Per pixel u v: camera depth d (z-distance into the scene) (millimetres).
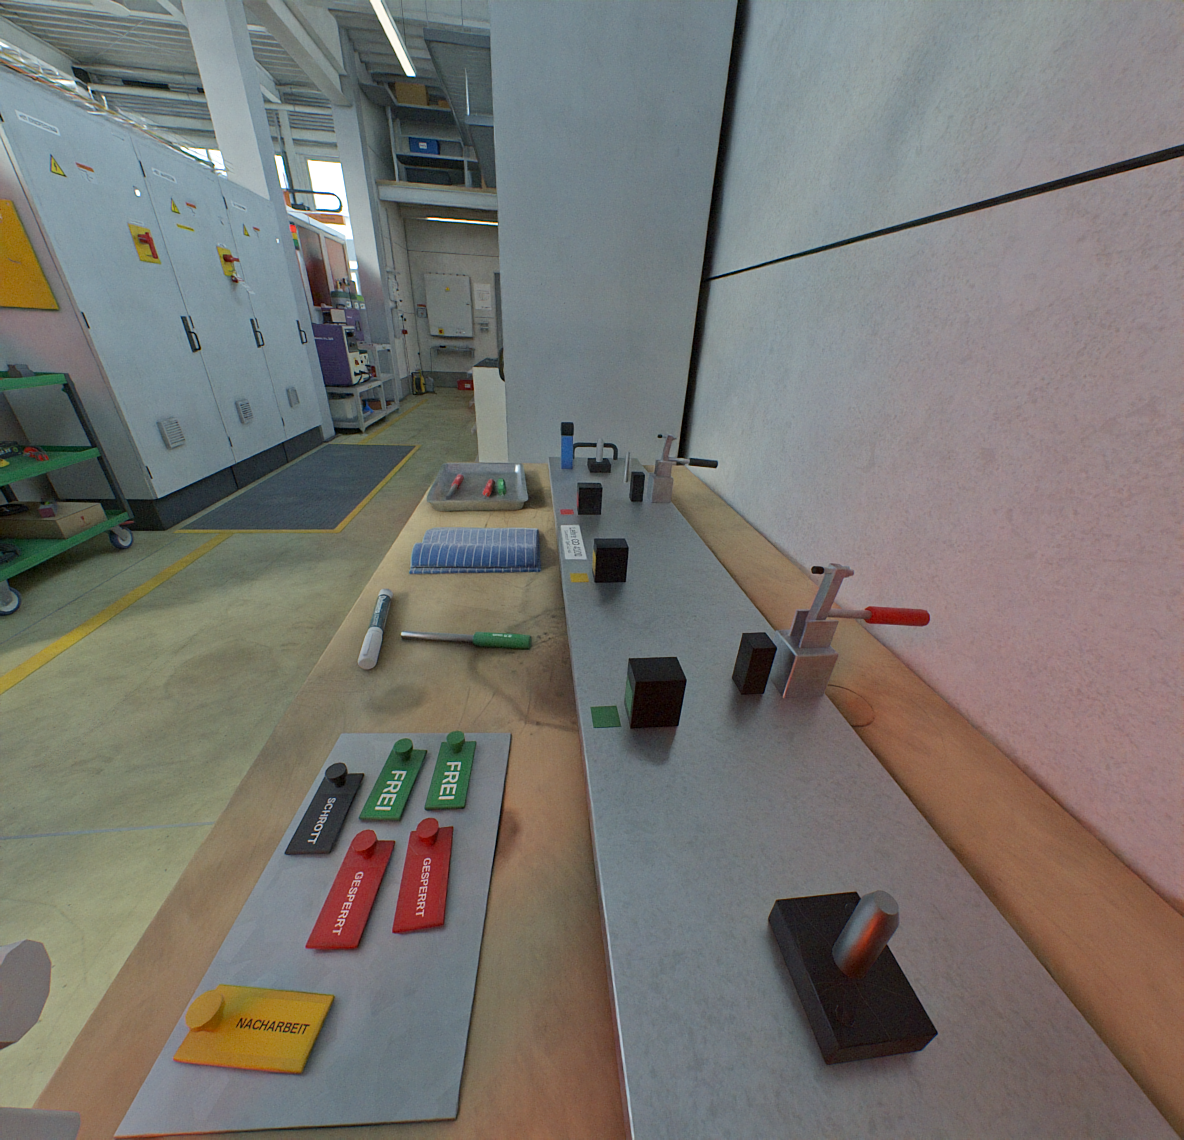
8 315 2185
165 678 1656
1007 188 451
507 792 346
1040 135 421
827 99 721
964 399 499
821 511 751
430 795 333
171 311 2771
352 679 446
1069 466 402
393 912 270
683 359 1261
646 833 301
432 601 578
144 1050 217
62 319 2216
